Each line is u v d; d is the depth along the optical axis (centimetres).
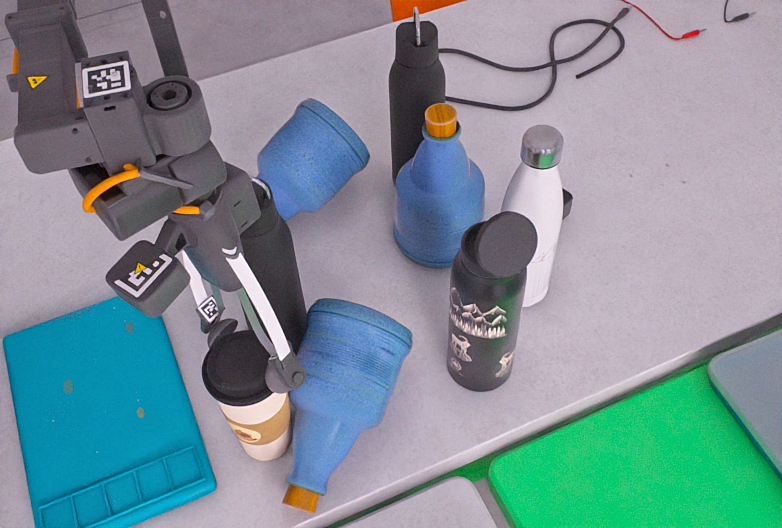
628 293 103.4
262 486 89.4
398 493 91.7
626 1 140.5
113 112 52.8
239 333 81.5
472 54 132.4
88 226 113.6
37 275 108.6
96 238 112.2
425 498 89.9
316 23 265.8
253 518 87.2
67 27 60.6
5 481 90.8
